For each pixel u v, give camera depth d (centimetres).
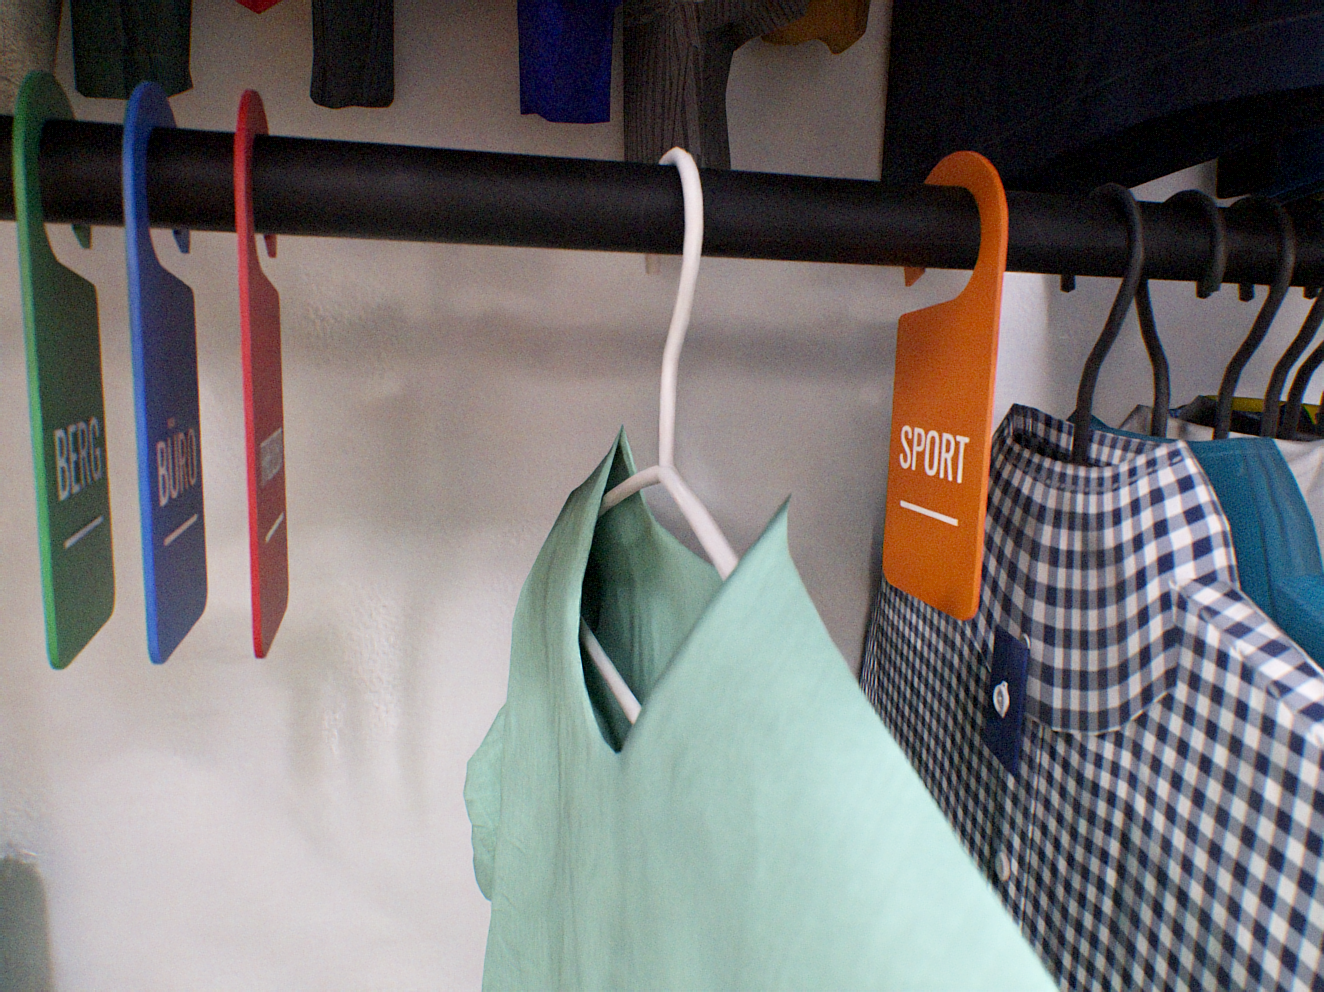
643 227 28.9
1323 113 36.6
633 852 26.9
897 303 58.7
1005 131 44.6
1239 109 40.3
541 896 47.3
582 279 53.6
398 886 56.3
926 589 34.4
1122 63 37.4
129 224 23.8
